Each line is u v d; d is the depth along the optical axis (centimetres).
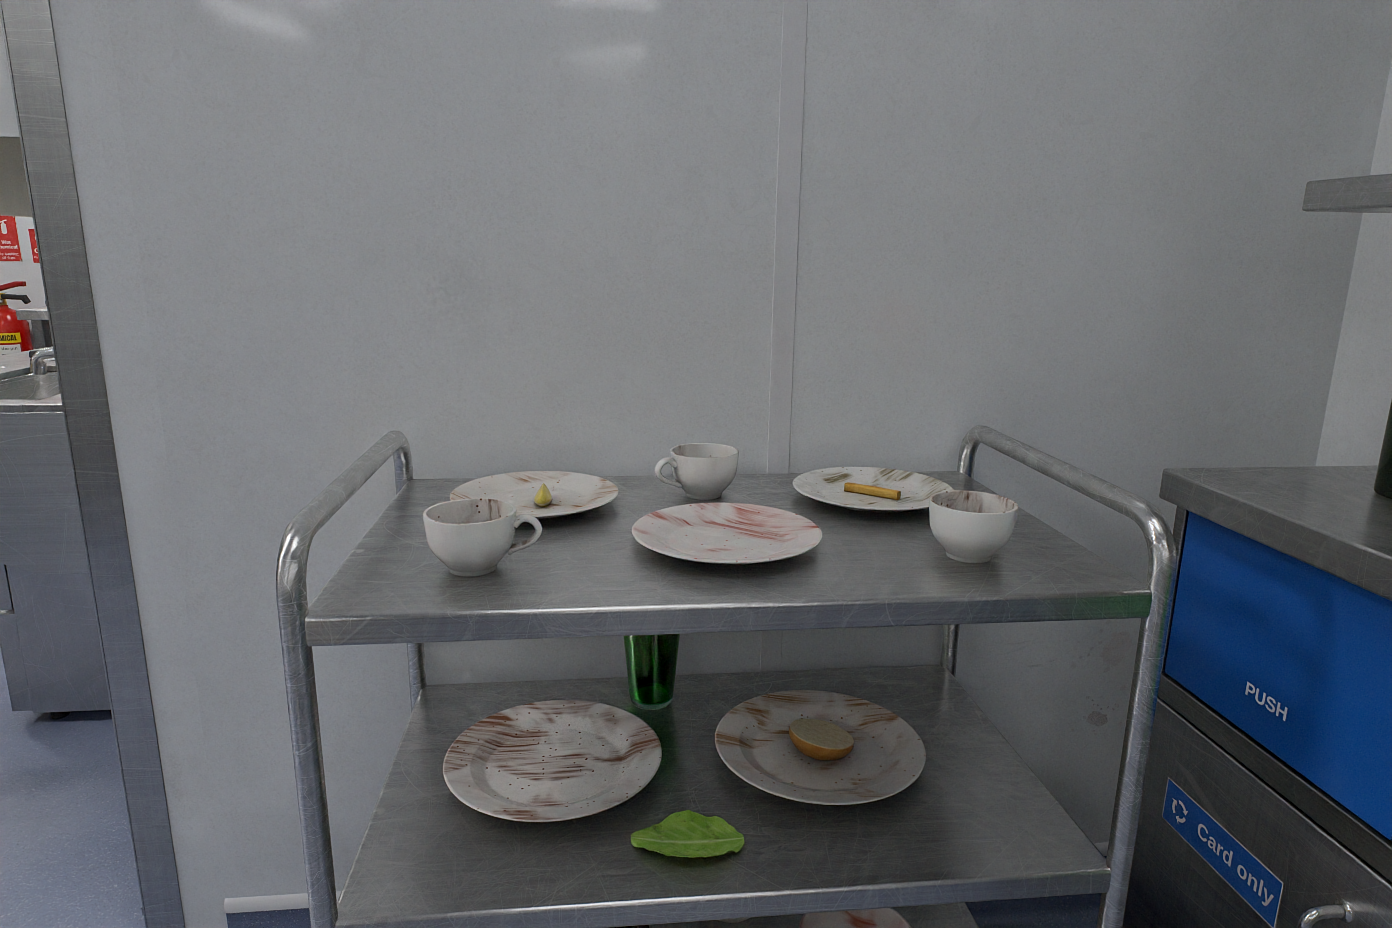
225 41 111.9
